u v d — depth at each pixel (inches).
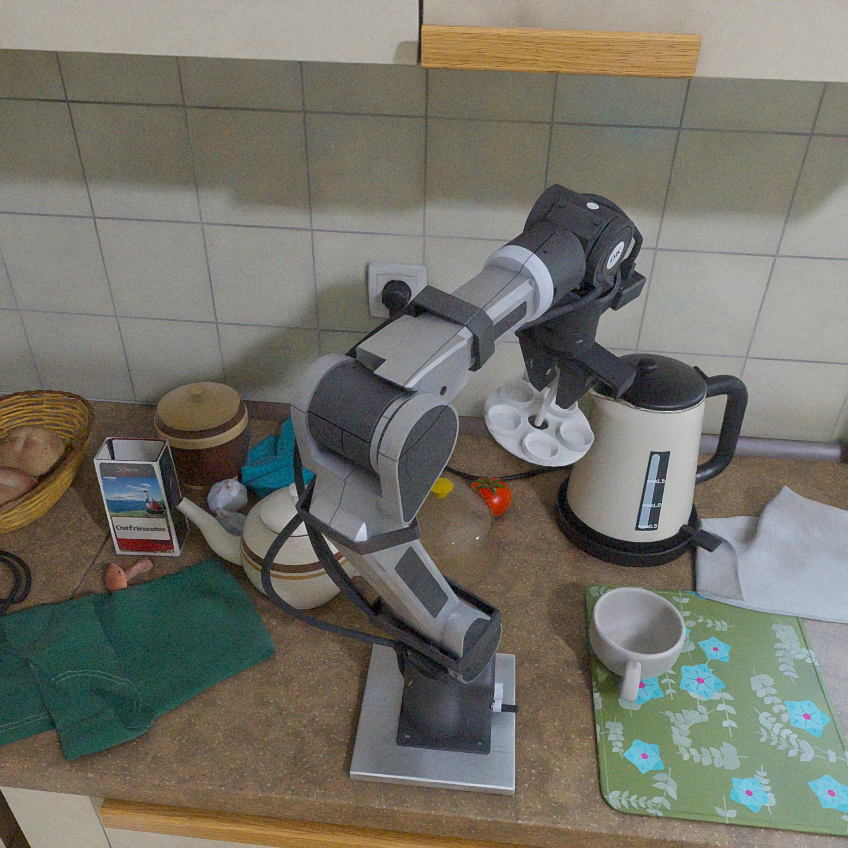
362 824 29.40
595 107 36.87
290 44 24.56
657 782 29.43
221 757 30.07
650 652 33.75
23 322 46.95
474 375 45.85
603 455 36.95
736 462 45.45
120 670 32.44
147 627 34.70
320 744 30.58
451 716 29.54
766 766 30.02
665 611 33.77
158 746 30.40
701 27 23.15
